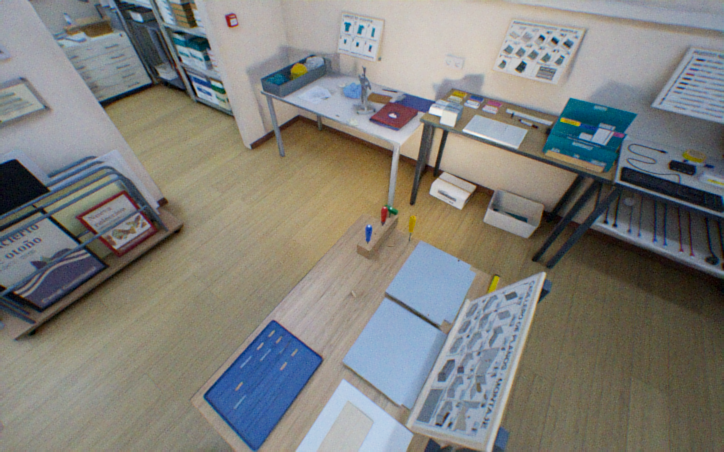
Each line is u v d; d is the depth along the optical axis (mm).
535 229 2574
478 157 2693
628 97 1840
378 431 963
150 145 3453
